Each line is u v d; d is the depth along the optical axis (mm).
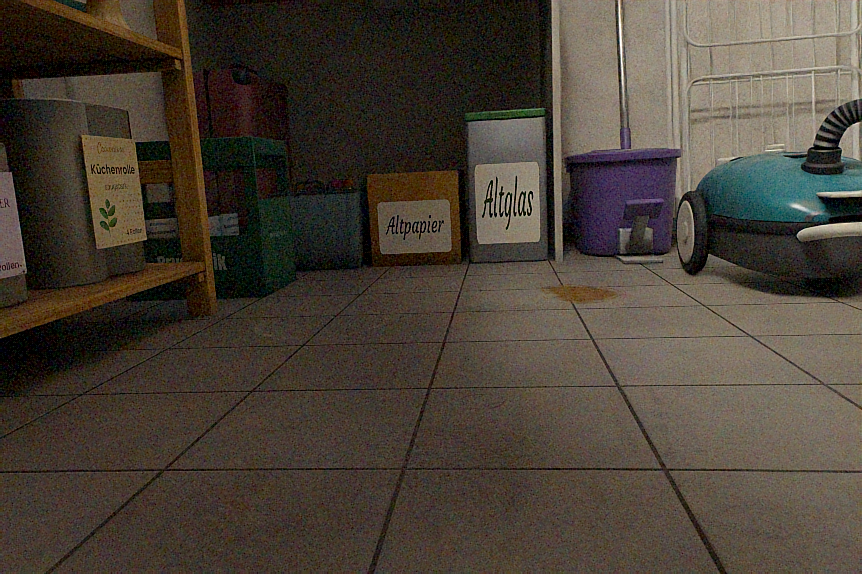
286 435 628
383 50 2134
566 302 1176
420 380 773
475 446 579
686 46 1965
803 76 1933
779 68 2021
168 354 955
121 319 1230
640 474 514
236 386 787
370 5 2116
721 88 2047
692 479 503
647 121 2084
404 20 2112
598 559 407
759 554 406
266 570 413
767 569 391
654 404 660
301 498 503
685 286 1270
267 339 1014
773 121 2046
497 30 2088
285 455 582
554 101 1625
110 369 892
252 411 699
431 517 465
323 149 2205
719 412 632
